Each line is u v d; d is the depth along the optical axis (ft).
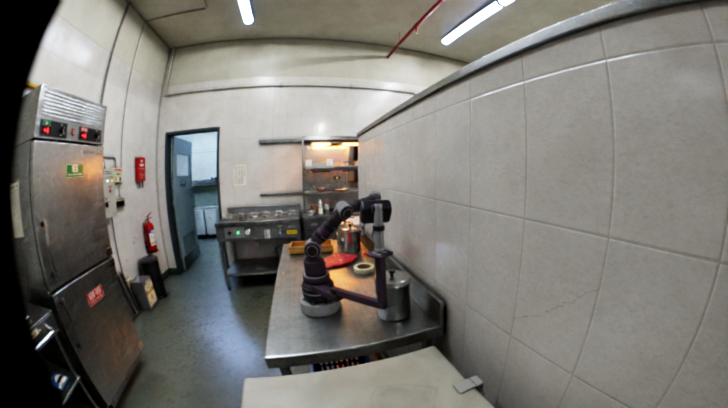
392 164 4.126
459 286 2.540
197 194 15.278
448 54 13.192
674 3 0.554
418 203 3.312
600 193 1.204
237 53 8.558
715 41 0.452
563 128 1.390
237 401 3.226
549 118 1.477
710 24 0.439
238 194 9.626
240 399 3.313
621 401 0.910
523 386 1.680
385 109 12.427
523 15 8.423
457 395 1.699
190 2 4.478
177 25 5.289
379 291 2.423
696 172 0.701
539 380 1.538
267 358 1.899
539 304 1.611
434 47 12.303
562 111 1.379
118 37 2.633
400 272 3.120
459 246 2.513
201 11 5.295
